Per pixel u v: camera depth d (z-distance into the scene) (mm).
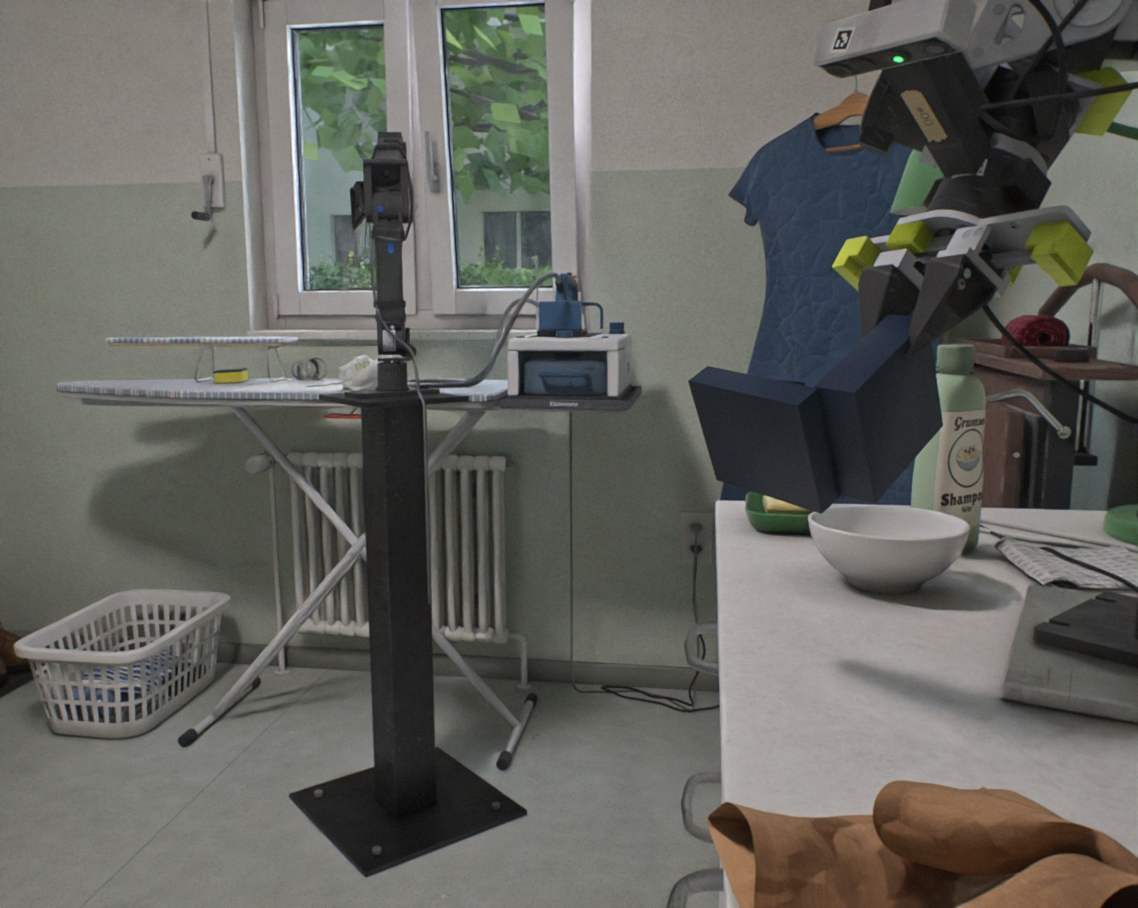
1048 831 329
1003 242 580
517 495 2765
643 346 2640
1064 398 1220
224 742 2447
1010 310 1997
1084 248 537
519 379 2167
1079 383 1215
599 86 2550
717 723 2544
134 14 2720
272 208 2859
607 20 2520
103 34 2743
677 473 2681
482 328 2815
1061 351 1268
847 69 572
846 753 515
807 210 2177
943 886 392
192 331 2844
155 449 2924
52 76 2787
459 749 2403
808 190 2167
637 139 2556
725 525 1044
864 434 557
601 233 2610
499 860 1922
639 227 2591
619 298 2630
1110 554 882
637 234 2595
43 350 2931
